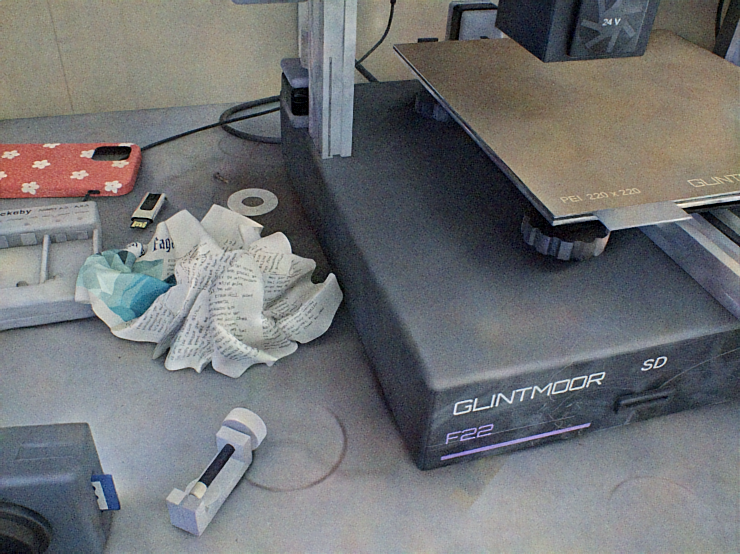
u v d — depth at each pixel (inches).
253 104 27.44
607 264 15.14
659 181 13.94
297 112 19.30
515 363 12.53
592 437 15.06
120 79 26.68
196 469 13.88
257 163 24.01
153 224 20.70
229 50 27.26
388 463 14.24
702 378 14.44
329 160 18.26
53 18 24.72
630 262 15.25
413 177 17.77
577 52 14.04
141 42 26.09
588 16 13.62
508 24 15.35
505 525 13.23
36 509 11.11
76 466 10.97
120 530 12.73
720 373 14.54
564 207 12.94
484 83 17.60
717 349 13.94
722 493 14.07
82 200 21.10
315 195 18.90
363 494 13.62
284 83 19.68
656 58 19.77
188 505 12.31
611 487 14.05
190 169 23.43
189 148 24.62
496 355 12.67
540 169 14.09
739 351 14.24
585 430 14.29
